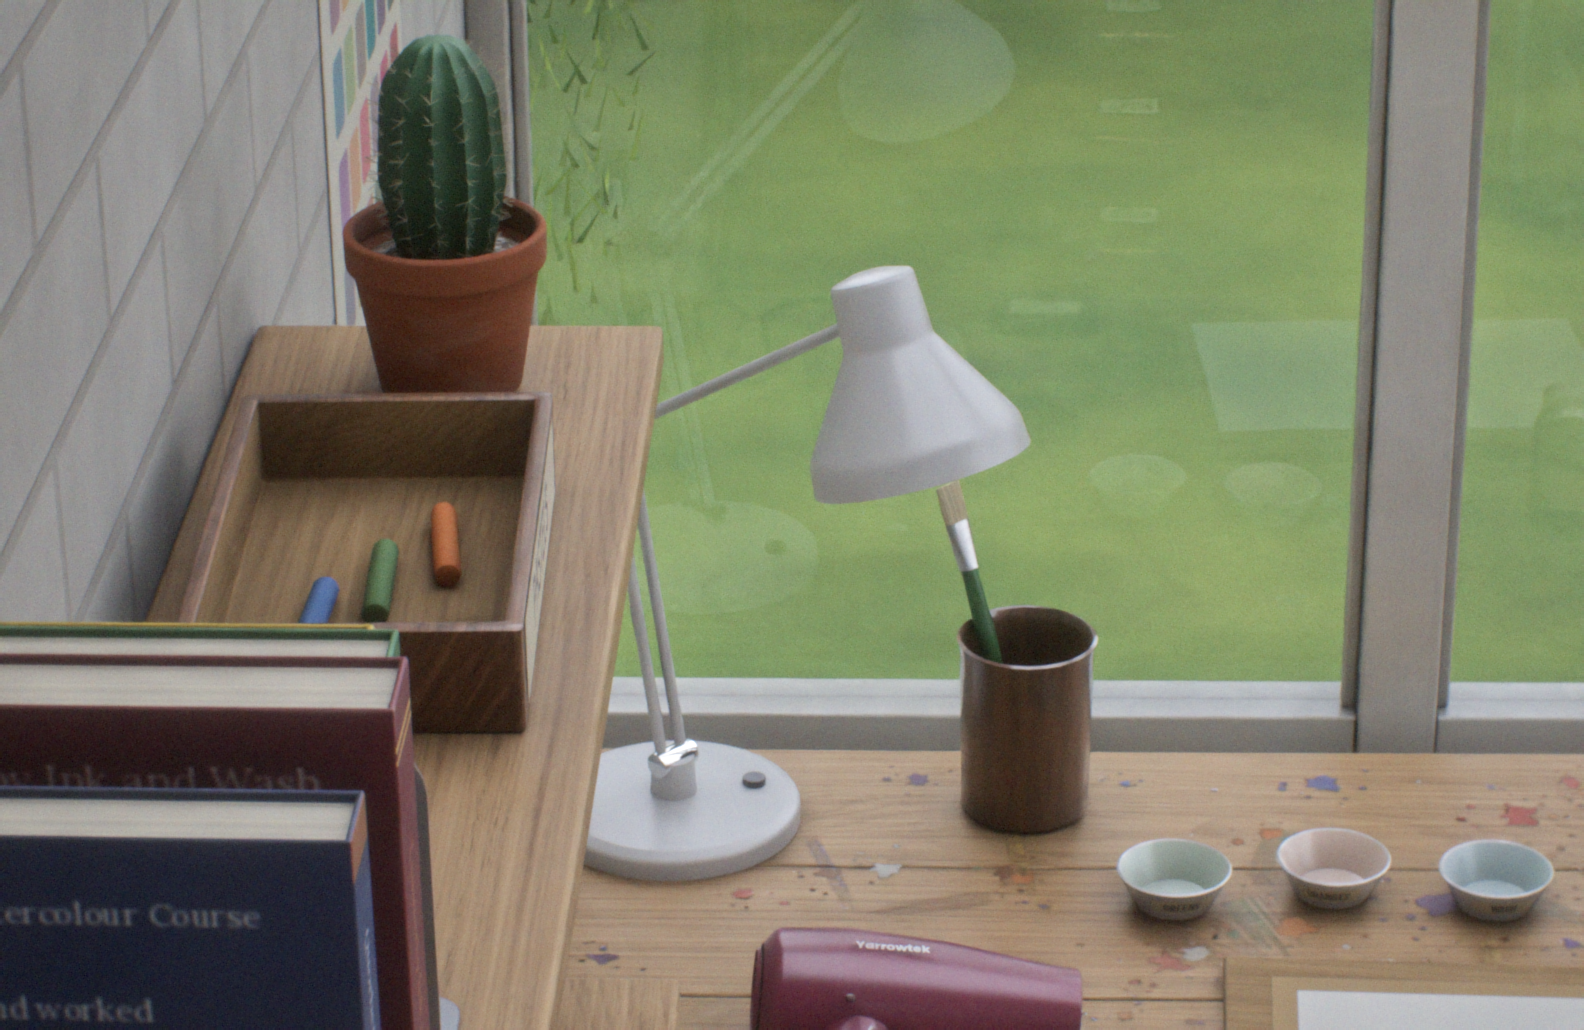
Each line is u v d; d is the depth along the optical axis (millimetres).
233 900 1011
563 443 1799
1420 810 2823
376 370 1873
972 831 2805
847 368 2514
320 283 2133
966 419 2487
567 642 1628
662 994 2053
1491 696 2993
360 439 1742
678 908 2716
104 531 1583
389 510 1722
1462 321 2849
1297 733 2973
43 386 1472
